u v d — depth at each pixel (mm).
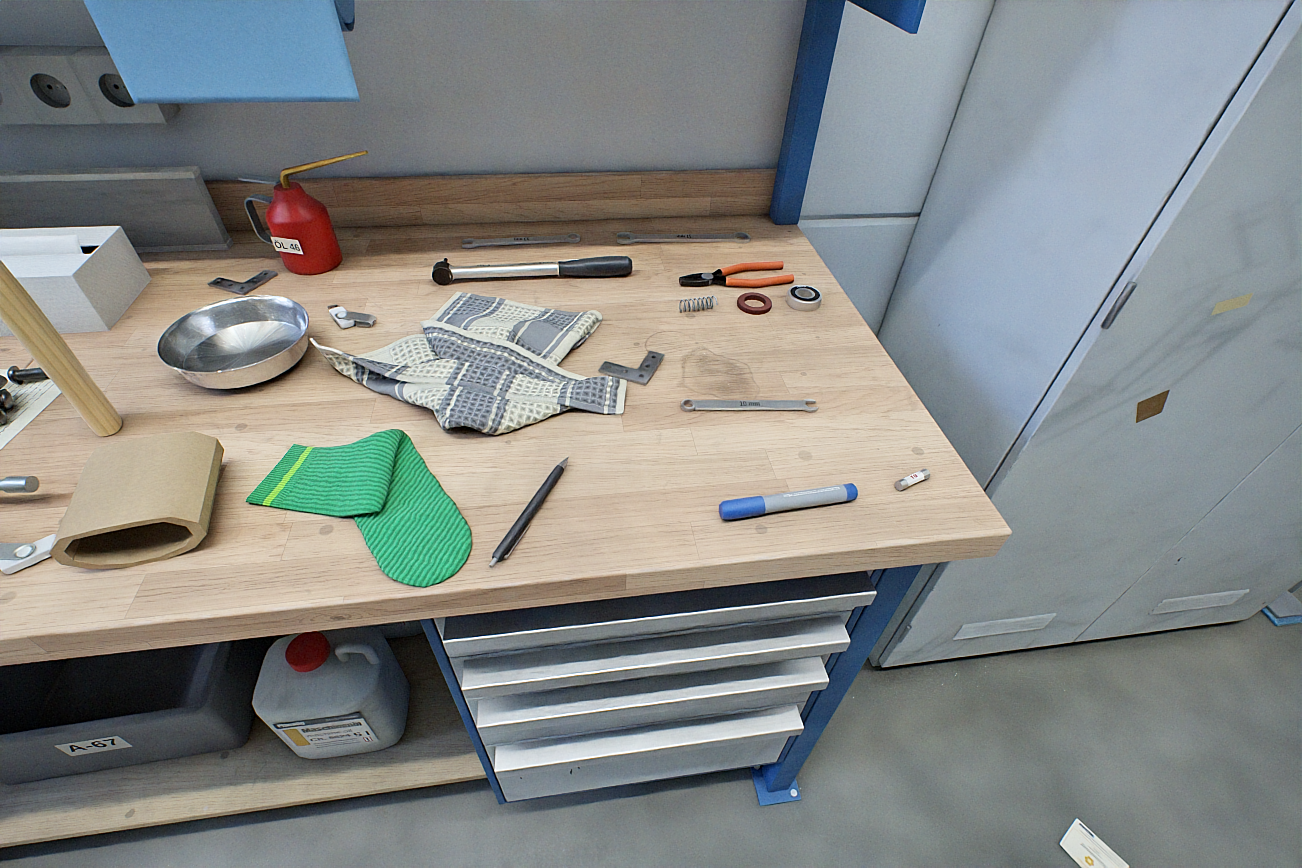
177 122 852
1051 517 1048
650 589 556
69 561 496
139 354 721
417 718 1144
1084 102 757
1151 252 689
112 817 1015
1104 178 738
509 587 522
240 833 1155
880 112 981
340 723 1002
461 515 566
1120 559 1192
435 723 1139
